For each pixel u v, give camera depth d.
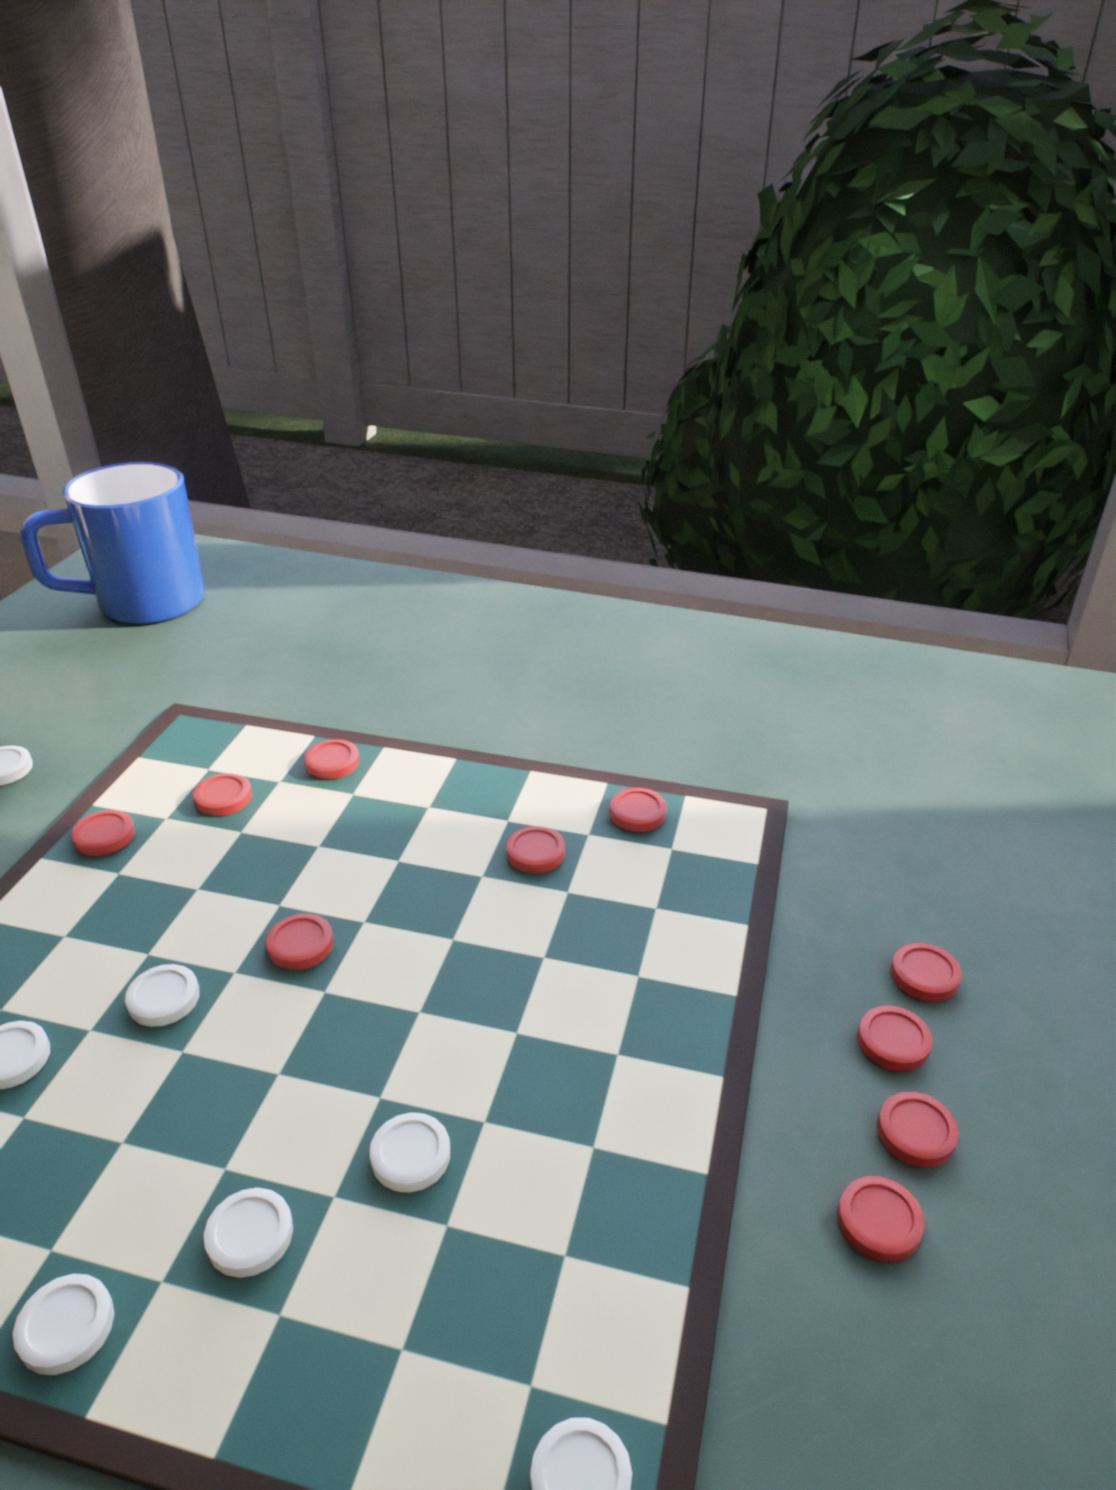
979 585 1.760
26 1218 0.412
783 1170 0.434
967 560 1.730
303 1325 0.379
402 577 0.851
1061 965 0.522
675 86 2.336
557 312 2.696
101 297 2.052
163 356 2.157
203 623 0.792
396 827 0.598
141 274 2.073
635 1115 0.448
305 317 2.913
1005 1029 0.491
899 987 0.509
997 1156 0.439
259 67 2.579
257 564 0.869
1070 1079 0.469
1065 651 0.954
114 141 1.947
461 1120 0.447
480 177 2.568
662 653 0.758
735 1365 0.373
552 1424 0.354
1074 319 1.547
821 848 0.591
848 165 1.555
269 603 0.816
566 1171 0.428
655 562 2.293
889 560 1.747
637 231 2.529
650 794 0.609
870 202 1.499
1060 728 0.684
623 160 2.451
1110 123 1.496
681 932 0.533
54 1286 0.383
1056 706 0.704
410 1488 0.339
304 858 0.577
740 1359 0.375
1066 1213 0.419
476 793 0.622
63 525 1.233
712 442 1.993
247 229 2.821
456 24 2.397
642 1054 0.474
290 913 0.544
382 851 0.581
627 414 2.782
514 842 0.576
